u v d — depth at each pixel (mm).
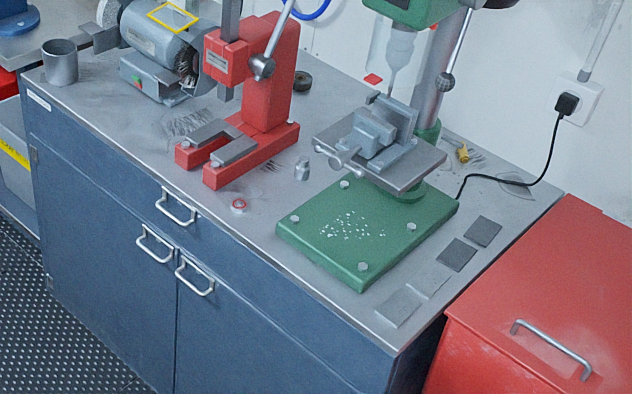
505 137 1823
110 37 1913
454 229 1642
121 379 2317
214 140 1718
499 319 1366
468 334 1361
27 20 1995
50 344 2390
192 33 1733
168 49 1791
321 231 1546
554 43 1644
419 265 1551
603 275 1475
